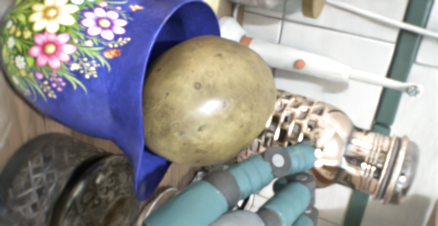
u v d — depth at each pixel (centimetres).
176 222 18.8
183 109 20.8
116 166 29.8
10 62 24.5
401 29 53.0
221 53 22.5
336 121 31.8
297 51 51.8
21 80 24.3
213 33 27.7
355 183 31.7
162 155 22.2
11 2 27.0
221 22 53.9
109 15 22.2
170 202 19.8
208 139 21.5
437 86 54.3
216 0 45.4
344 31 56.3
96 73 21.9
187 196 19.9
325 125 31.4
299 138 31.5
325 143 31.0
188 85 21.0
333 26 56.6
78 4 22.6
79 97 22.6
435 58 52.2
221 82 21.4
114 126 23.3
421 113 56.4
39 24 22.9
